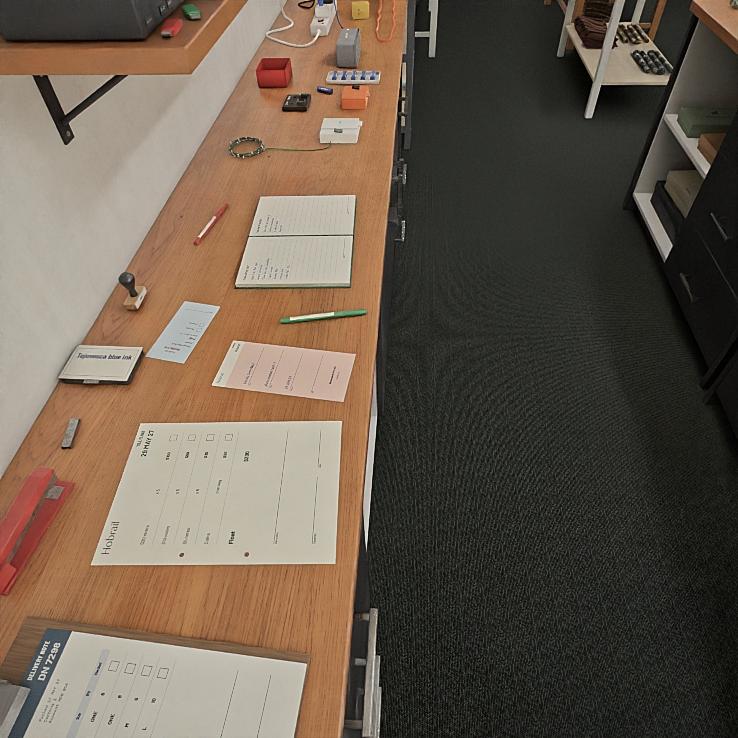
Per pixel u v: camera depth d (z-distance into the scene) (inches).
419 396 76.60
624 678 52.38
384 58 68.40
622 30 150.98
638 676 52.45
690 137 85.89
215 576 24.86
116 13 24.44
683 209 90.31
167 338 35.48
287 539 25.93
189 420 30.93
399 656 54.30
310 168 50.09
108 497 27.78
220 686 21.73
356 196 46.55
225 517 26.80
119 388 32.73
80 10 24.46
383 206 45.36
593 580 58.71
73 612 23.99
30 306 30.68
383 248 41.43
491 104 141.18
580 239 100.36
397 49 70.43
